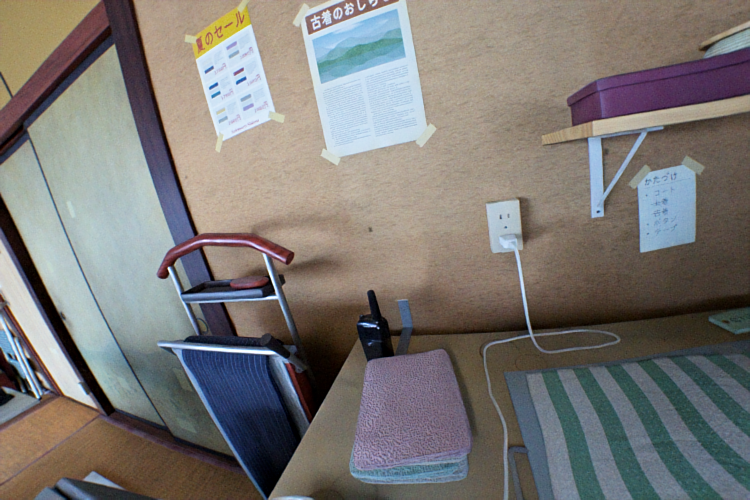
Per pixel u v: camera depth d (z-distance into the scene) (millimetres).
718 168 351
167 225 742
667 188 383
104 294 995
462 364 448
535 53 387
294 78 504
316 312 662
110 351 1233
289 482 299
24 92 756
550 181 438
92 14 577
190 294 552
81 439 1303
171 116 612
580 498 208
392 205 528
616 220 424
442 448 256
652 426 248
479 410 351
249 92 536
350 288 613
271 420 495
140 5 544
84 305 1174
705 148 350
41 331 1461
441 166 481
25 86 745
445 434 270
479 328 555
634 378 314
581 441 261
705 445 213
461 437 262
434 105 453
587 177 419
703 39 311
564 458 249
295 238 613
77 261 994
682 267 409
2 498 1038
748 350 292
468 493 250
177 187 657
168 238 758
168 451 1186
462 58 419
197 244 512
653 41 332
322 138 525
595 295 470
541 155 430
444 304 561
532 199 455
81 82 688
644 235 415
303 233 603
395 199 522
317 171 549
